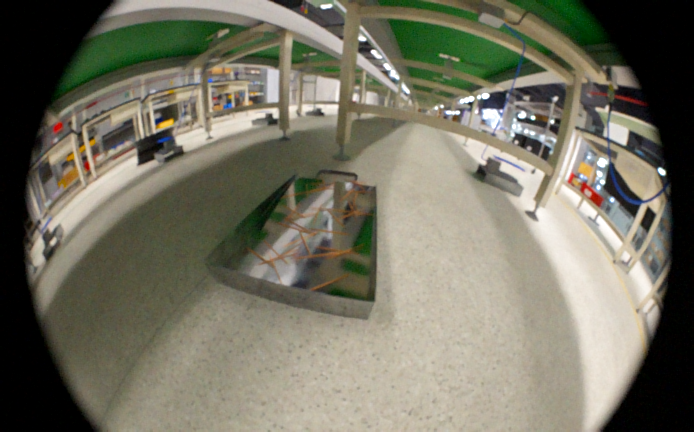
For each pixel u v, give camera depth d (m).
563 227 0.535
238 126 1.716
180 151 0.914
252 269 0.277
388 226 0.405
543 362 0.136
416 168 0.758
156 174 0.622
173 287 0.218
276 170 0.617
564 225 0.558
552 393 0.082
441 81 1.808
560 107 0.973
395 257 0.332
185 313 0.192
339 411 0.136
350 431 0.117
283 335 0.204
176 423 0.064
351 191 0.491
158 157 0.795
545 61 0.198
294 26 0.579
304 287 0.263
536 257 0.349
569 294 0.233
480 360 0.174
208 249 0.300
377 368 0.180
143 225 0.321
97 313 0.098
